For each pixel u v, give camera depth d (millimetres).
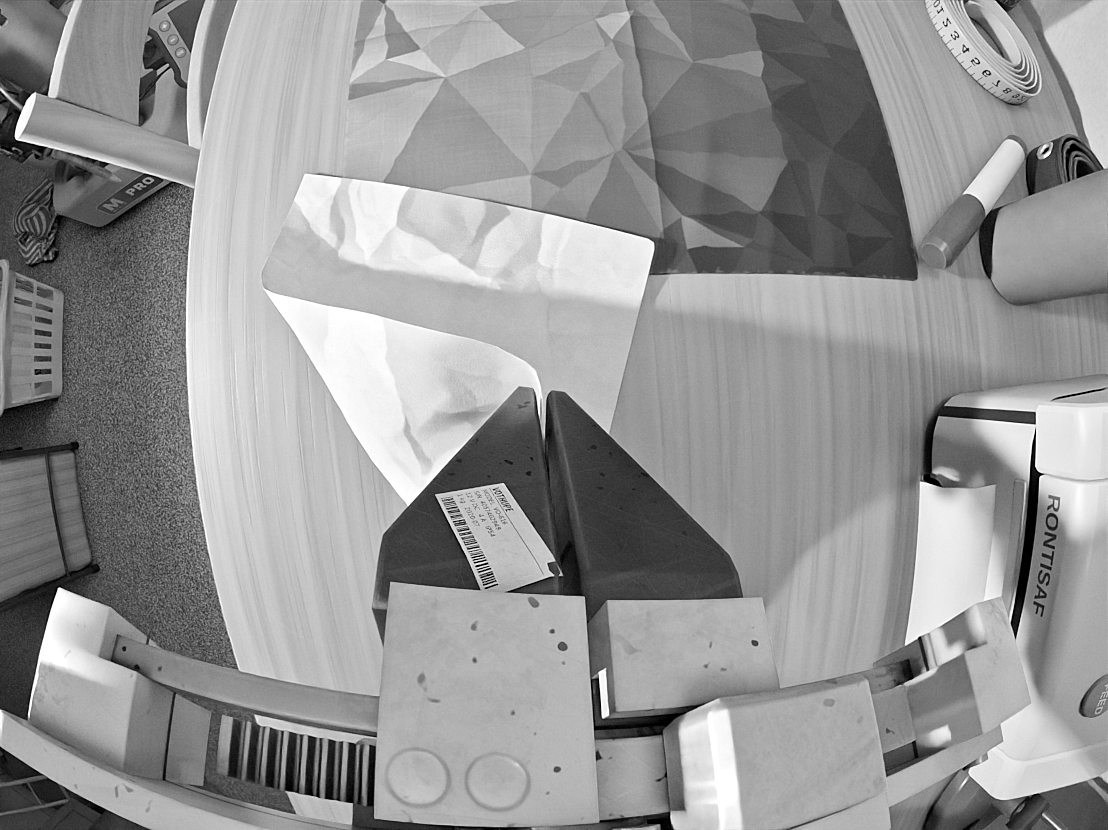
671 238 189
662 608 60
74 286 893
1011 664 55
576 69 184
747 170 187
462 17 181
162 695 51
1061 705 97
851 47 183
